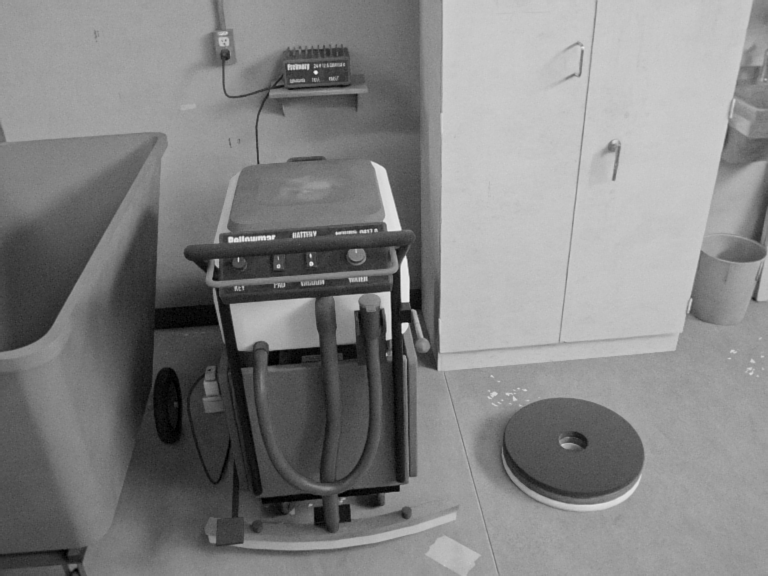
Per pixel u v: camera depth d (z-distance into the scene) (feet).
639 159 7.245
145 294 6.990
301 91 7.441
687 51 6.709
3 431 4.608
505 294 7.935
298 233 4.737
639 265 7.911
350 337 5.523
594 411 7.423
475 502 6.707
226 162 8.399
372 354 5.267
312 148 8.414
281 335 5.448
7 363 4.162
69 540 5.485
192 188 8.523
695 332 9.015
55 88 7.763
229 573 6.091
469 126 6.892
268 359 7.091
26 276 7.545
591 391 8.072
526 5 6.356
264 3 7.533
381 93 8.157
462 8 6.318
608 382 8.202
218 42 7.541
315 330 5.453
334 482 5.654
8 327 7.471
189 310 9.369
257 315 5.325
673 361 8.504
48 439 4.721
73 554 5.511
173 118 8.068
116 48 7.614
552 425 7.259
